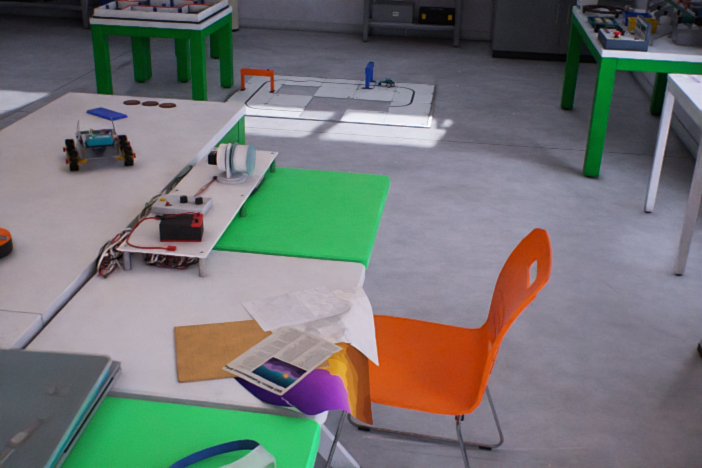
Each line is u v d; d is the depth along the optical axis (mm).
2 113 5826
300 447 1450
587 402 2869
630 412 2823
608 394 2916
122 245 2032
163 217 2061
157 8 5940
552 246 4040
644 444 2668
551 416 2790
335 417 2752
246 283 2002
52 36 8304
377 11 8409
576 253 3975
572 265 3853
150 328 1800
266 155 2677
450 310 3433
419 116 6026
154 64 7317
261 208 2434
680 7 5231
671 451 2639
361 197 2535
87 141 2578
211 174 2503
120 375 1635
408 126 5802
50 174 2585
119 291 1948
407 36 8818
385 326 2388
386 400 2055
